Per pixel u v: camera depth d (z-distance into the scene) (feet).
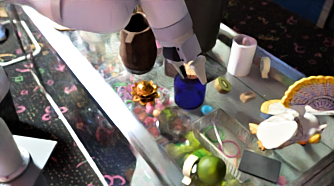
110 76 5.094
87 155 5.958
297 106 2.736
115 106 3.335
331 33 9.786
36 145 3.484
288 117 2.761
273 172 2.741
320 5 9.764
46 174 6.306
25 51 7.224
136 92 3.323
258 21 10.263
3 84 2.831
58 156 6.600
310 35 9.713
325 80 2.706
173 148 4.068
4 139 2.932
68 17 1.687
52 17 1.727
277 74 3.795
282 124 2.506
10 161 3.104
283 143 2.585
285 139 2.532
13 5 5.597
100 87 3.538
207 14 3.442
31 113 7.428
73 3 1.637
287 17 10.426
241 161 2.814
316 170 2.785
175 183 2.710
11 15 6.581
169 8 1.800
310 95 2.722
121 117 3.228
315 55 9.027
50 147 3.466
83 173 6.321
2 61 8.747
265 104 3.189
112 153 6.009
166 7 1.792
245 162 2.807
